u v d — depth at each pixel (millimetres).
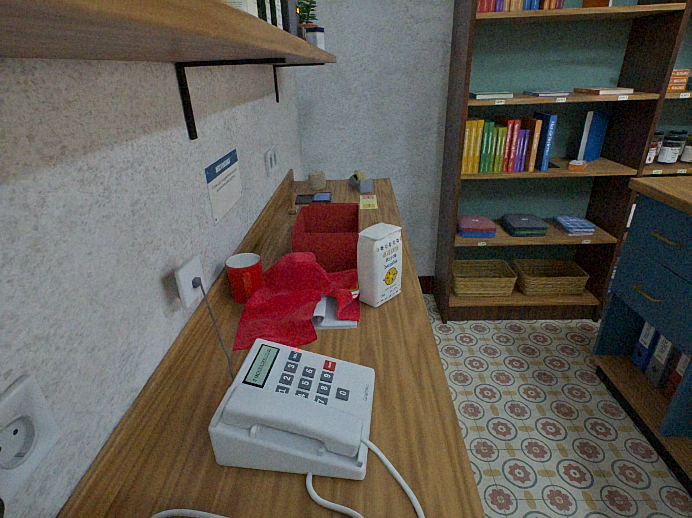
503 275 2427
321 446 493
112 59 494
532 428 1639
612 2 1725
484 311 2306
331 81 2089
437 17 1946
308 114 2166
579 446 1554
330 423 498
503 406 1749
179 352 675
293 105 1989
